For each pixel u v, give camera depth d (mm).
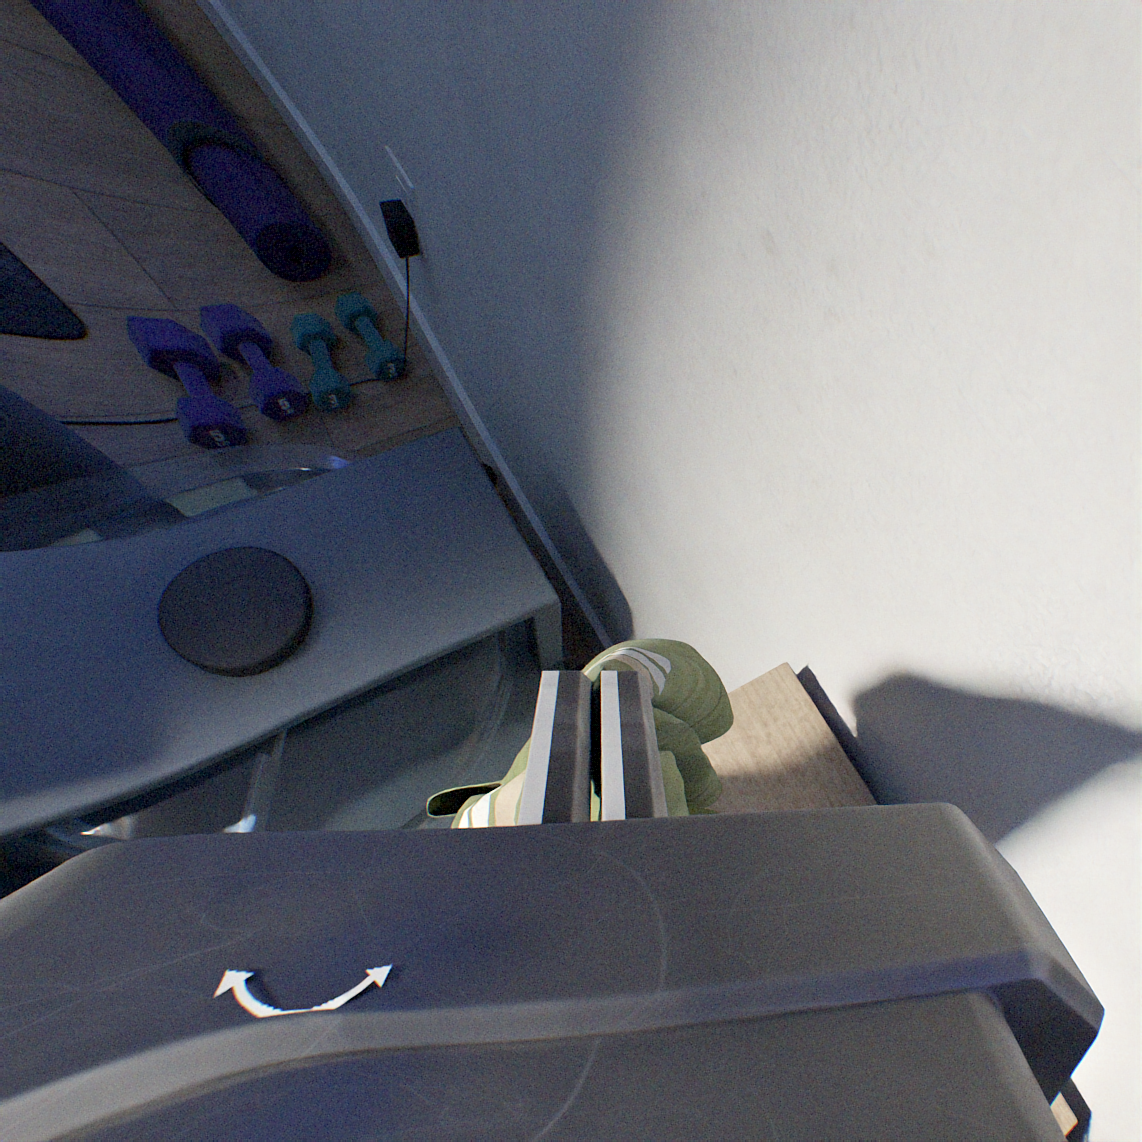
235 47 1325
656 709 198
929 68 249
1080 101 214
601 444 726
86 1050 51
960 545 355
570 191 529
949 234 277
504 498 1211
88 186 1202
